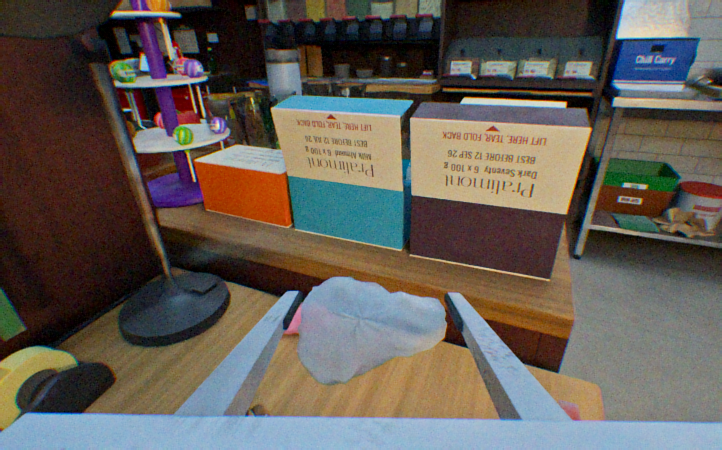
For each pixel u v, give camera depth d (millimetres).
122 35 3341
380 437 59
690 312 1671
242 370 111
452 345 406
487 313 407
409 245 503
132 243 501
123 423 61
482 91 2009
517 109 379
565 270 443
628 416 1229
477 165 387
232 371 111
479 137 369
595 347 1498
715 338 1529
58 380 316
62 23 179
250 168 536
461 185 408
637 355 1457
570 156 349
